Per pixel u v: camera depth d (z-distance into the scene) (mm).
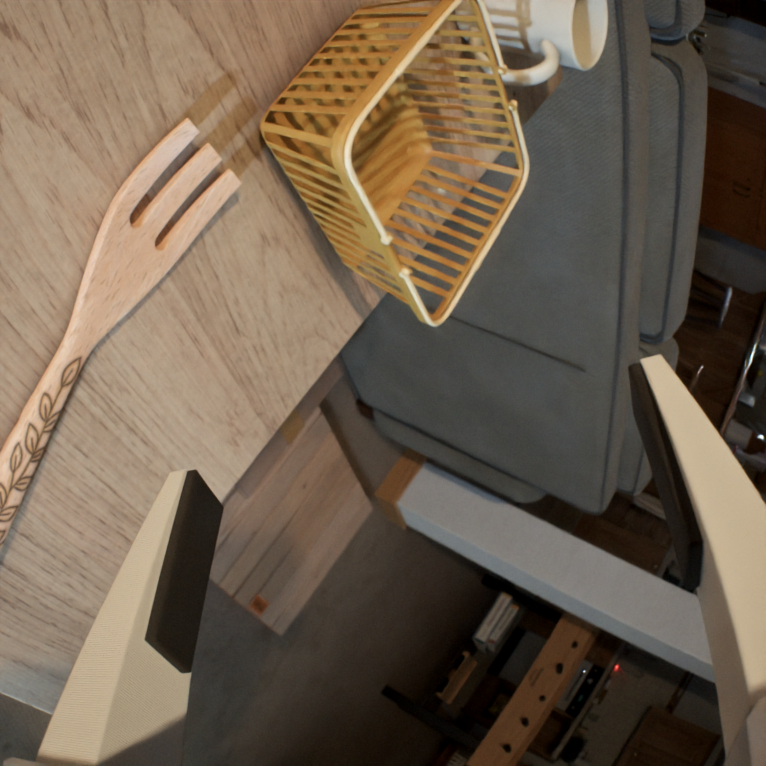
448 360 1413
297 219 413
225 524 1691
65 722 76
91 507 361
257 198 379
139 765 77
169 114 305
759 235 3904
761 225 3829
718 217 4063
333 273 464
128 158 297
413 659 3550
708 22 3260
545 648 3242
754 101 3507
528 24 417
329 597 2418
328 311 476
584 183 829
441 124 497
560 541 2148
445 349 1385
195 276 364
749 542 65
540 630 5370
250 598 1915
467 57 488
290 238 415
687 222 880
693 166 801
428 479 2384
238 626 1993
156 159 300
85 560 370
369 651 2963
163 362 369
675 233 899
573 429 1316
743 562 63
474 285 1161
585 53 457
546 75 424
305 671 2503
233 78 326
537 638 5328
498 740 3037
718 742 4836
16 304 278
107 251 301
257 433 463
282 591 2049
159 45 280
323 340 484
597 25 450
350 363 1734
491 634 3519
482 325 1233
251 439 460
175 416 393
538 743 5330
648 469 1475
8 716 1291
